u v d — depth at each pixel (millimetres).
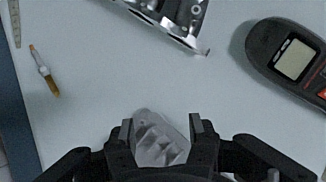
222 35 460
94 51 511
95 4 503
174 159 454
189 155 188
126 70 500
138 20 488
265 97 453
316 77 407
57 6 519
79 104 525
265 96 453
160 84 489
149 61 490
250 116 461
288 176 172
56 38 525
